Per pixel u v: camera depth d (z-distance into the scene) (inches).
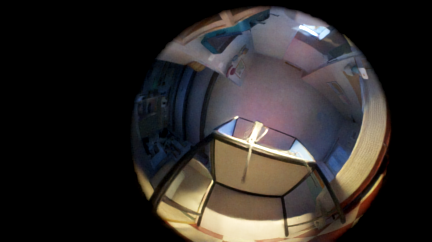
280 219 20.67
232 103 81.63
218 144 22.99
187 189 18.04
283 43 21.14
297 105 81.20
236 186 31.93
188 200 12.59
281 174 27.56
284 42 19.58
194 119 87.30
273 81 71.98
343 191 8.50
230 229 9.47
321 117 81.46
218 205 20.98
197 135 96.94
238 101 80.95
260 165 25.64
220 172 28.24
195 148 12.41
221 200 24.78
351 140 56.37
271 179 28.74
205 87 71.15
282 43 21.47
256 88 75.58
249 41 23.26
